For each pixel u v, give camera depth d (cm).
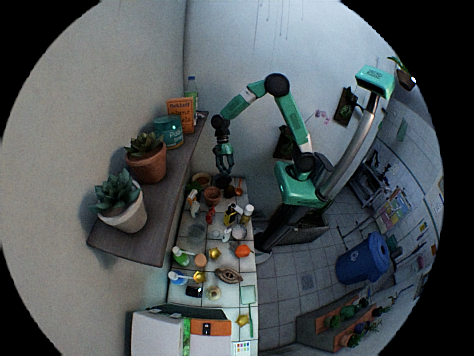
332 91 51.7
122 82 18.5
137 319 19.6
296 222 90.3
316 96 58.5
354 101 47.7
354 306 48.3
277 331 81.4
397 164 113.9
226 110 49.3
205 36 38.3
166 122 29.0
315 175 60.8
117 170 25.5
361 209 200.5
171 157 32.8
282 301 105.6
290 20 22.0
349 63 29.1
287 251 147.3
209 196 96.8
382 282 76.8
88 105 12.3
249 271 65.2
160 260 16.4
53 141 7.4
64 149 10.1
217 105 72.7
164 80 38.2
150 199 23.2
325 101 59.1
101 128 17.7
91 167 17.1
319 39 26.0
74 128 11.0
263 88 38.5
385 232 138.7
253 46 42.2
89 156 16.2
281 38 34.5
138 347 13.6
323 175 55.2
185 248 72.3
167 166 30.1
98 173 19.3
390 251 112.5
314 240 156.5
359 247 95.5
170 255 67.1
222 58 49.6
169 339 17.7
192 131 43.6
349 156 35.6
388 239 125.5
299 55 40.5
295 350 50.8
